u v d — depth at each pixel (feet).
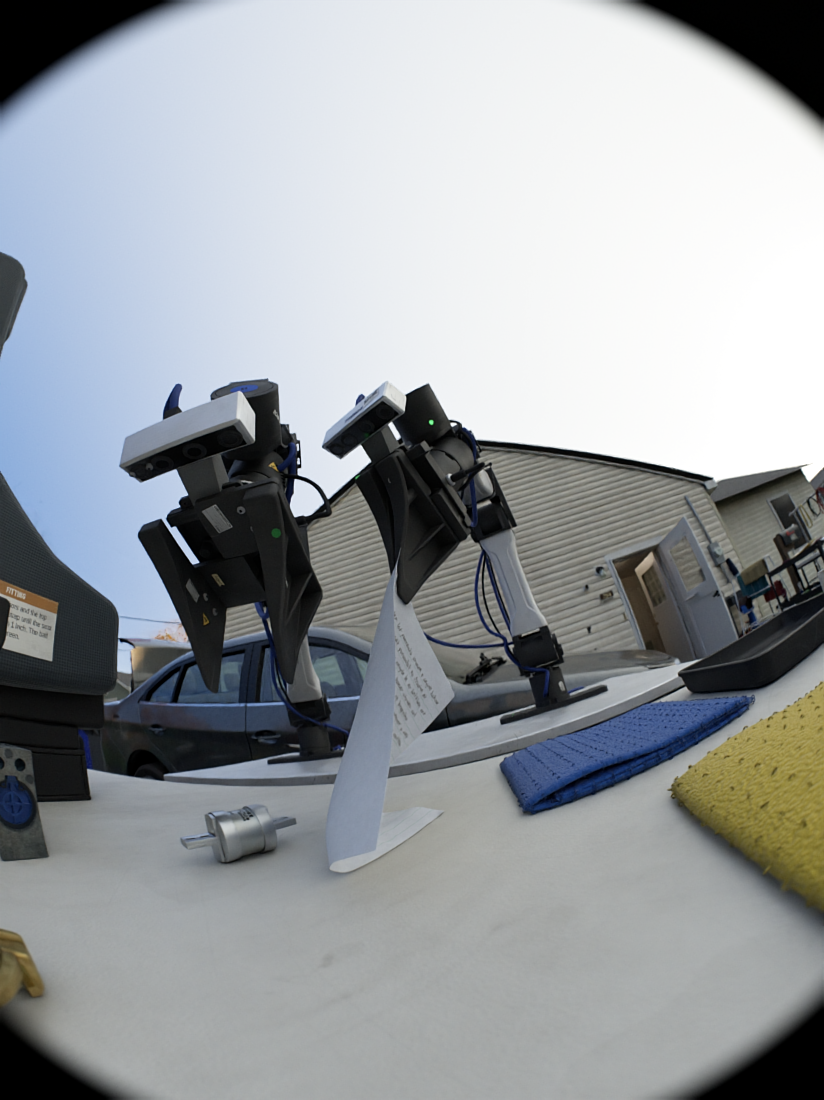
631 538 14.943
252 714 5.316
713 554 13.016
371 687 0.563
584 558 15.308
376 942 0.184
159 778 5.396
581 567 15.203
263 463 0.911
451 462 1.108
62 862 0.217
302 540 1.795
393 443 0.989
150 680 6.427
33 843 0.200
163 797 0.875
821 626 0.394
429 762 1.213
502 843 0.363
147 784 1.124
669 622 14.700
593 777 0.448
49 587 0.720
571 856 0.266
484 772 0.835
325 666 16.843
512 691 4.474
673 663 4.719
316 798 0.878
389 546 0.936
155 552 0.628
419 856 0.382
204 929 0.180
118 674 26.951
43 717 0.634
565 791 0.443
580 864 0.242
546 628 1.804
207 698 8.204
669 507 14.802
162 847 0.405
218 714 5.482
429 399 1.084
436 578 17.002
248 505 0.613
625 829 0.273
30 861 0.170
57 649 0.696
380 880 0.320
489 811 0.512
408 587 0.900
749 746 0.223
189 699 7.555
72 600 0.803
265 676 5.951
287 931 0.201
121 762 5.857
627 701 1.114
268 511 0.627
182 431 0.534
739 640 0.773
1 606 0.414
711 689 0.641
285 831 0.564
